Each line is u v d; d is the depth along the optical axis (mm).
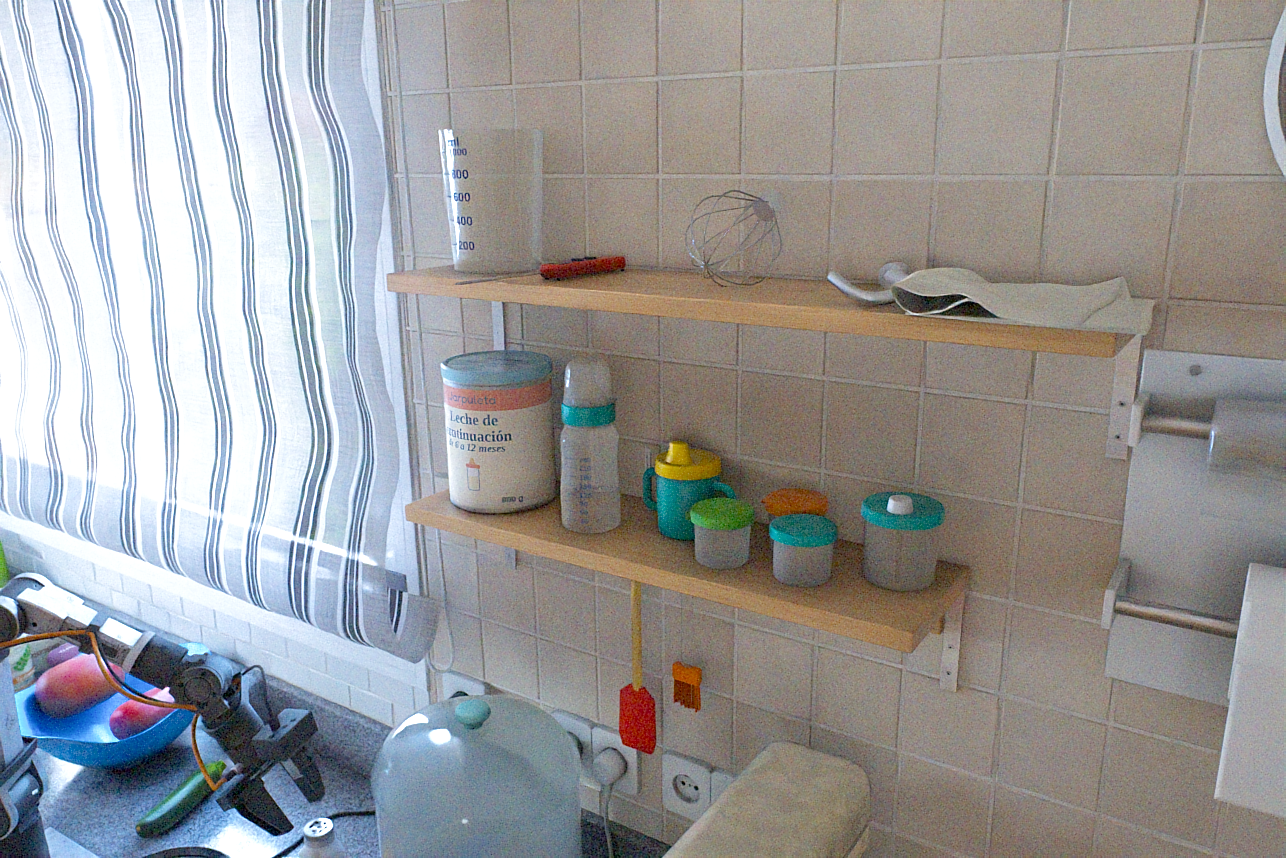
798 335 1026
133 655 1269
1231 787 775
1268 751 754
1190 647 879
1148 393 846
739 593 933
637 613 1173
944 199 913
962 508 972
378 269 1340
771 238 1017
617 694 1283
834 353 1008
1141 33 799
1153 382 847
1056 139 852
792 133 979
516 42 1136
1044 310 766
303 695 1660
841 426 1023
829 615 885
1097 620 927
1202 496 846
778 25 962
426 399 1255
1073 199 854
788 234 1006
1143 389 852
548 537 1064
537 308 1209
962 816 1049
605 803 1293
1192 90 790
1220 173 791
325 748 1649
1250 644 745
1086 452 896
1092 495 902
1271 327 796
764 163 1003
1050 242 872
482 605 1389
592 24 1075
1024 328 736
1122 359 858
